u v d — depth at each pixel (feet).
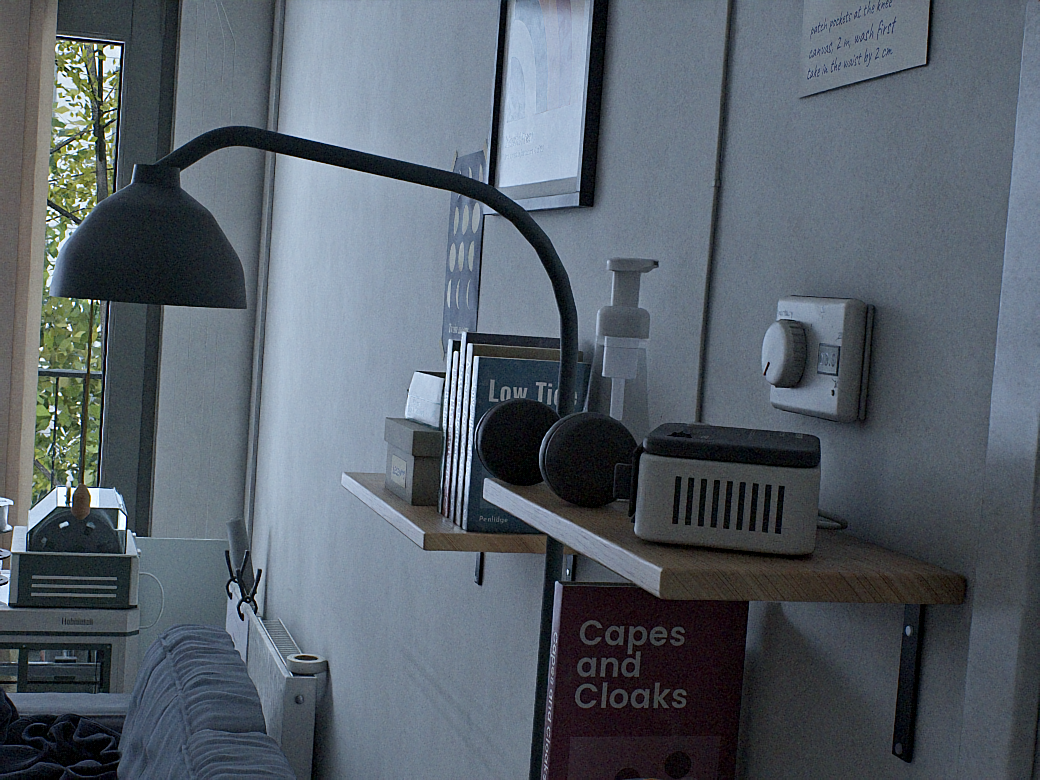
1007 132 3.501
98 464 15.518
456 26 8.447
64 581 12.528
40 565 12.470
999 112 3.535
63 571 12.519
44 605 12.502
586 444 4.175
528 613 6.694
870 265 4.057
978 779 3.374
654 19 5.627
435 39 8.906
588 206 6.153
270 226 15.135
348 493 10.699
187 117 15.238
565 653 4.408
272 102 15.140
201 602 14.435
